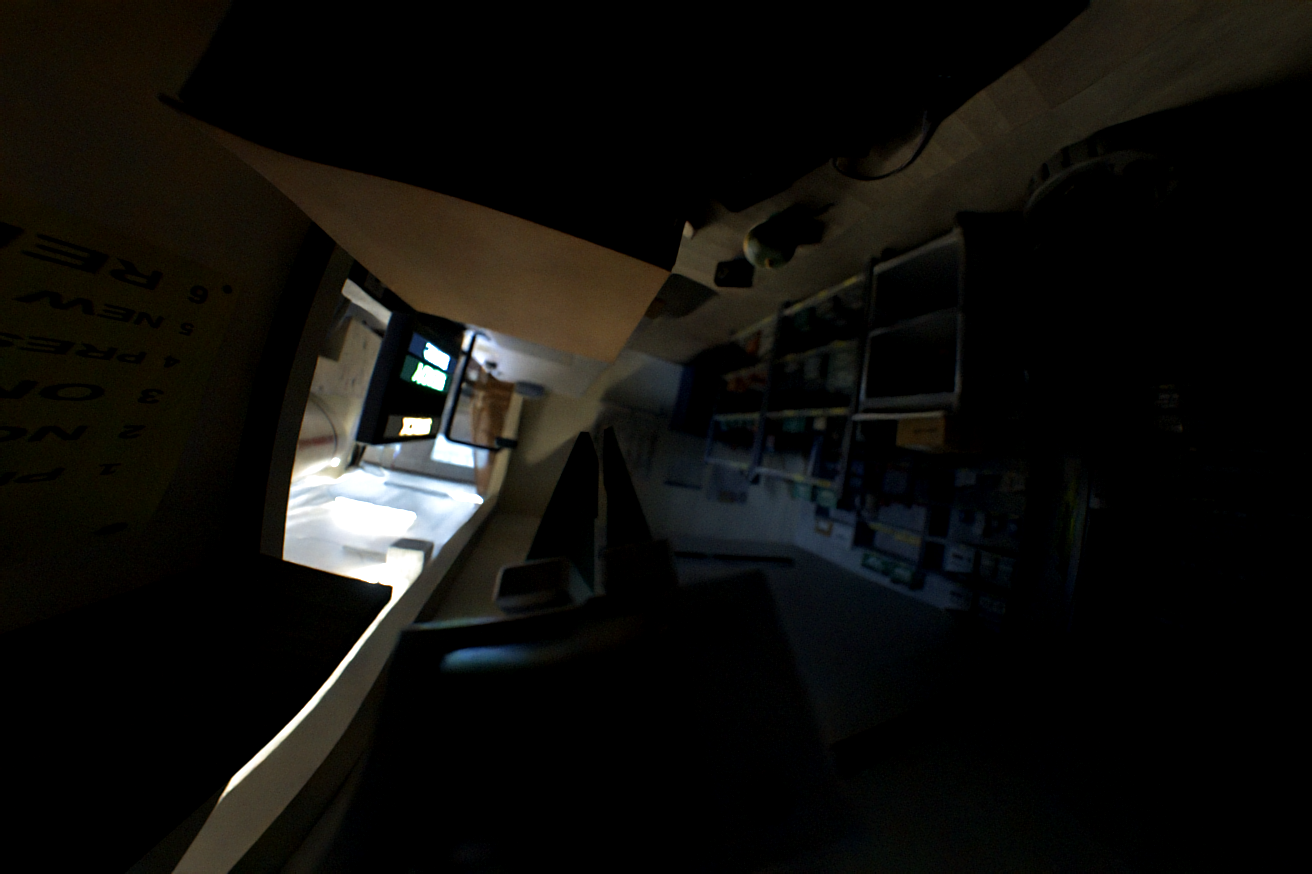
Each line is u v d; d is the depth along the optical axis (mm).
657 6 195
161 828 130
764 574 73
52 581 199
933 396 1135
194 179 202
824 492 1599
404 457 12788
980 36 162
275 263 294
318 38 121
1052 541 2419
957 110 221
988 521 2767
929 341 1406
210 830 418
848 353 1680
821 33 196
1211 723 930
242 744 147
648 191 194
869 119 246
